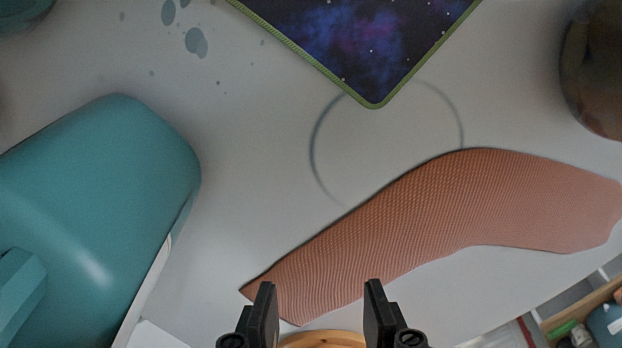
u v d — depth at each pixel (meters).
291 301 0.270
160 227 0.140
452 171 0.201
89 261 0.095
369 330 0.124
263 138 0.198
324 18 0.160
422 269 0.252
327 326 0.297
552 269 0.257
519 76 0.171
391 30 0.161
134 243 0.119
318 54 0.169
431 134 0.193
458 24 0.157
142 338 0.896
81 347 0.093
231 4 0.157
